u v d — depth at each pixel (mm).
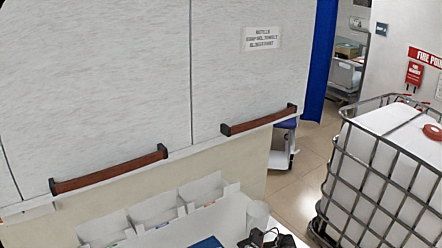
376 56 2751
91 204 1007
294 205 2632
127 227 1162
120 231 1135
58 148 521
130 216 1153
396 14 2386
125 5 500
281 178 3018
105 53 516
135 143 643
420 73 2313
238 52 730
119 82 560
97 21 478
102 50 509
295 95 963
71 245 1002
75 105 515
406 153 1329
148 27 551
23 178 480
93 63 507
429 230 1233
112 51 523
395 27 2450
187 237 1234
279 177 3033
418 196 1311
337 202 1900
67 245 988
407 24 2317
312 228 2218
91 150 575
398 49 2501
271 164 3082
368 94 2967
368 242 1697
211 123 770
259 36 752
